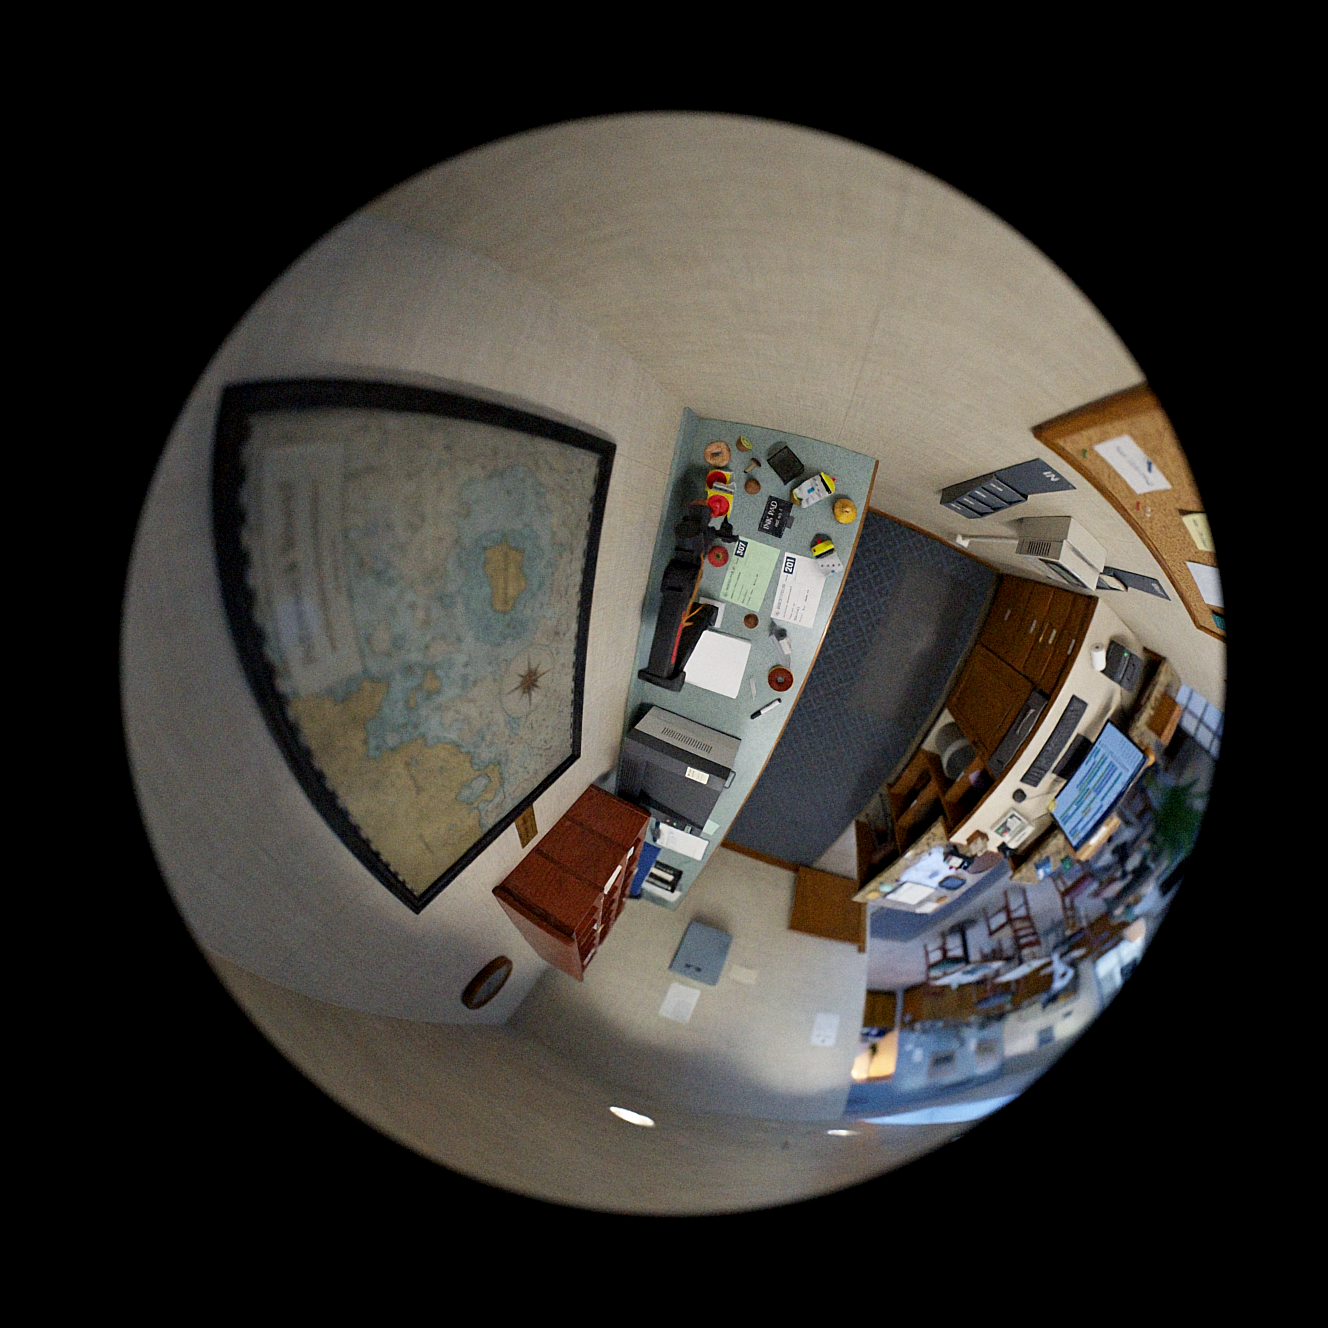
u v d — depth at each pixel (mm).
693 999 1371
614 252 153
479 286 151
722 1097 667
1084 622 497
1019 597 942
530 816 770
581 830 954
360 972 213
